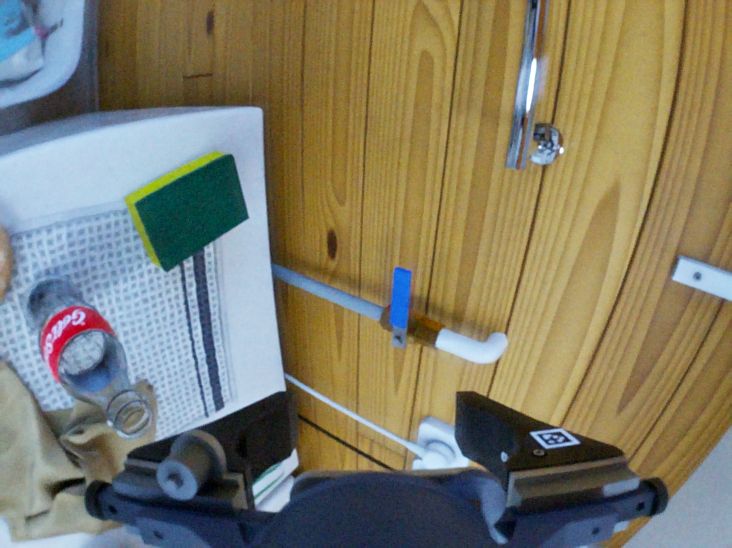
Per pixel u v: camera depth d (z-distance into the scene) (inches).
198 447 3.60
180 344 14.10
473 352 14.94
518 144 8.99
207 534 3.03
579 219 12.37
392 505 2.53
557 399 15.60
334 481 2.93
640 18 8.62
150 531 3.05
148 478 3.53
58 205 8.46
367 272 18.38
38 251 8.17
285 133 17.64
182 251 11.79
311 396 25.69
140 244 11.38
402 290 14.15
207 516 3.34
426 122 13.85
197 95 20.08
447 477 3.24
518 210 13.43
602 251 12.35
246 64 17.19
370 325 19.72
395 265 17.34
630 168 10.80
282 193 19.35
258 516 3.49
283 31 15.28
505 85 11.82
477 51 11.76
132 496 3.33
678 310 11.56
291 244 20.50
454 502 2.85
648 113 9.80
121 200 10.31
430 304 17.19
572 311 13.79
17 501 7.78
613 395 14.11
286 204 19.50
